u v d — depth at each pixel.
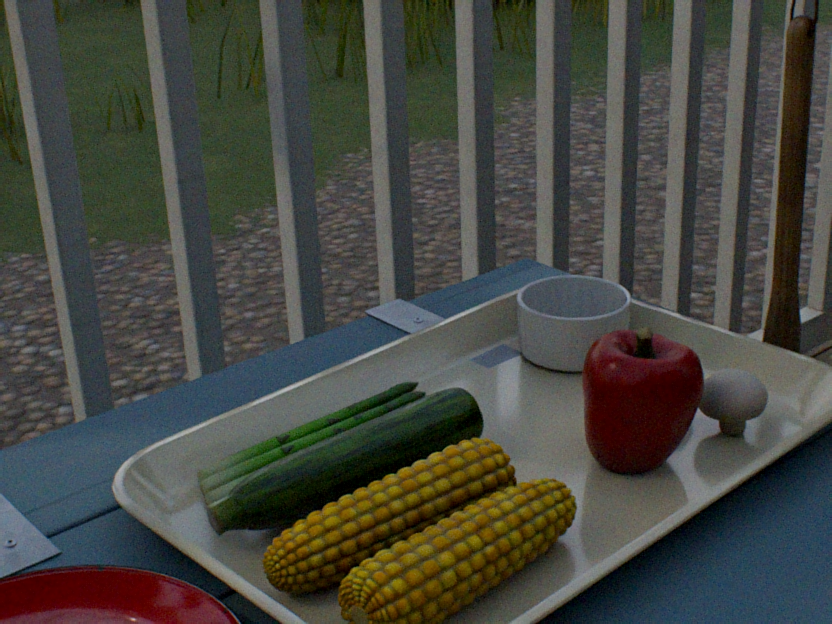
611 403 0.793
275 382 0.972
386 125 1.287
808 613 0.689
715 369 0.956
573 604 0.704
